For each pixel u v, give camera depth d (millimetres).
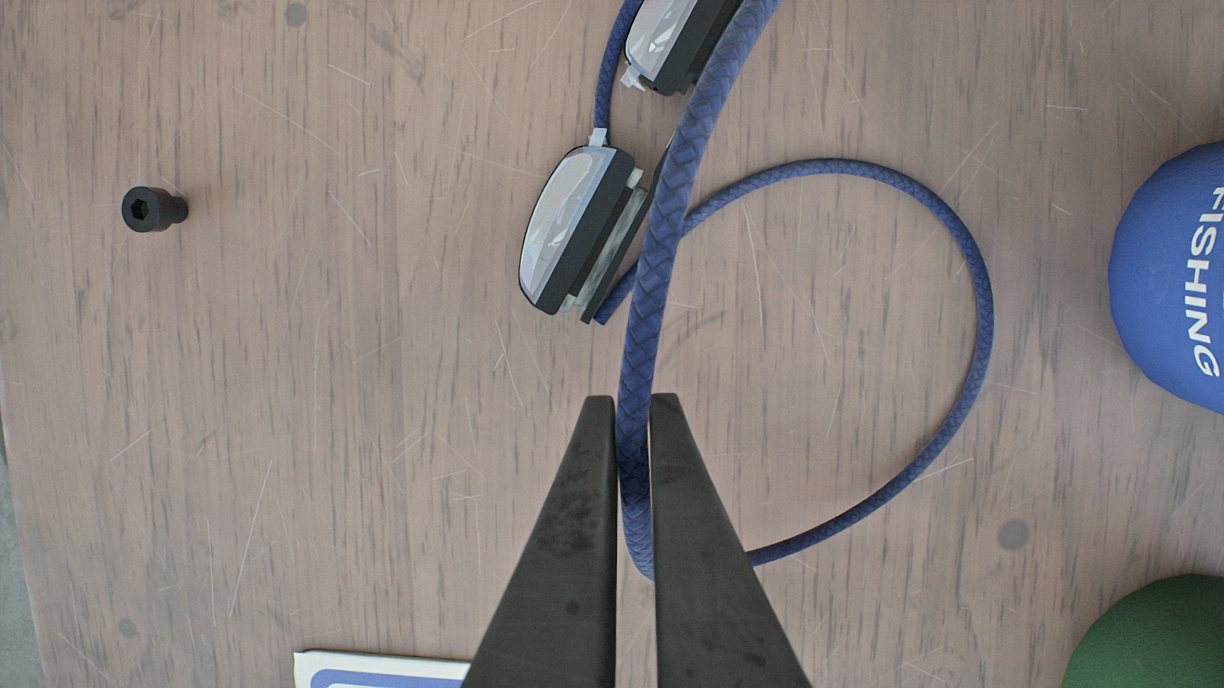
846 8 203
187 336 229
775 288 214
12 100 223
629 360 94
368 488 231
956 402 215
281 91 217
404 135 216
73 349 232
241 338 227
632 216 203
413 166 217
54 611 246
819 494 221
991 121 204
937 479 218
